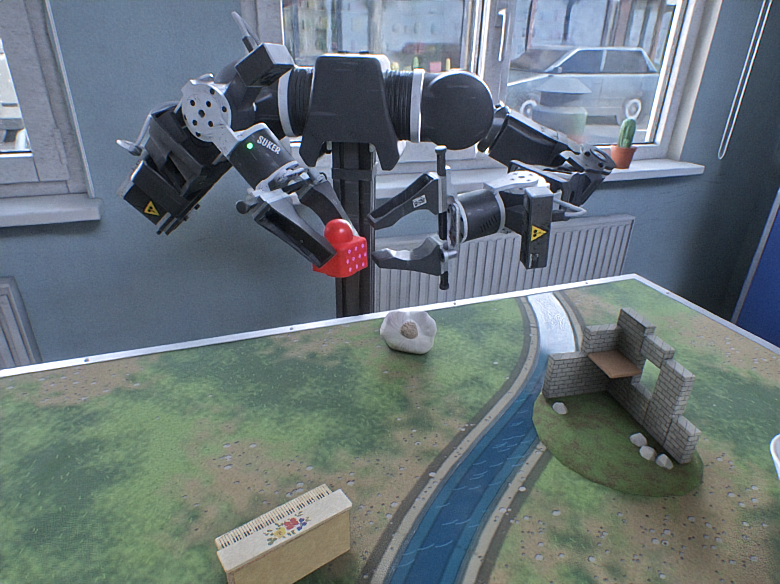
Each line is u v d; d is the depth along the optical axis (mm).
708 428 546
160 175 627
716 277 2243
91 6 1095
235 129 547
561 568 395
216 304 1482
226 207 1375
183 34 1175
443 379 614
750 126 1928
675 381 487
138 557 393
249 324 1547
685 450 483
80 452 490
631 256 2000
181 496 447
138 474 468
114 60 1150
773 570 398
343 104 729
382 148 751
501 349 678
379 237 1576
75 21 1097
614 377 524
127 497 444
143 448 498
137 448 497
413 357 655
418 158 1546
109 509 432
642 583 385
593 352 560
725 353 684
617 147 1697
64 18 1088
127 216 1298
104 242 1305
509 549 409
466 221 589
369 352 663
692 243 2093
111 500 441
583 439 520
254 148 534
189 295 1443
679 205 1974
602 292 845
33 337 1329
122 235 1313
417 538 415
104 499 442
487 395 588
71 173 1262
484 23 1463
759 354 684
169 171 619
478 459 497
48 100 1167
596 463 490
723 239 2151
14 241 1233
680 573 393
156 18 1145
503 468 487
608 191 1819
